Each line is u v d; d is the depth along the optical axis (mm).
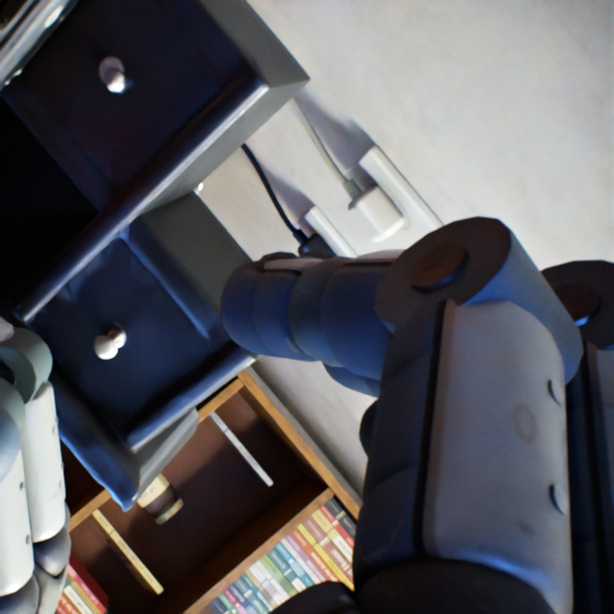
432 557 55
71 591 1901
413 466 61
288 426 1920
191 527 2172
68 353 480
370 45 546
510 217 549
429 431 62
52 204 522
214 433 2192
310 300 92
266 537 1931
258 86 395
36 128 443
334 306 87
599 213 465
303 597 56
